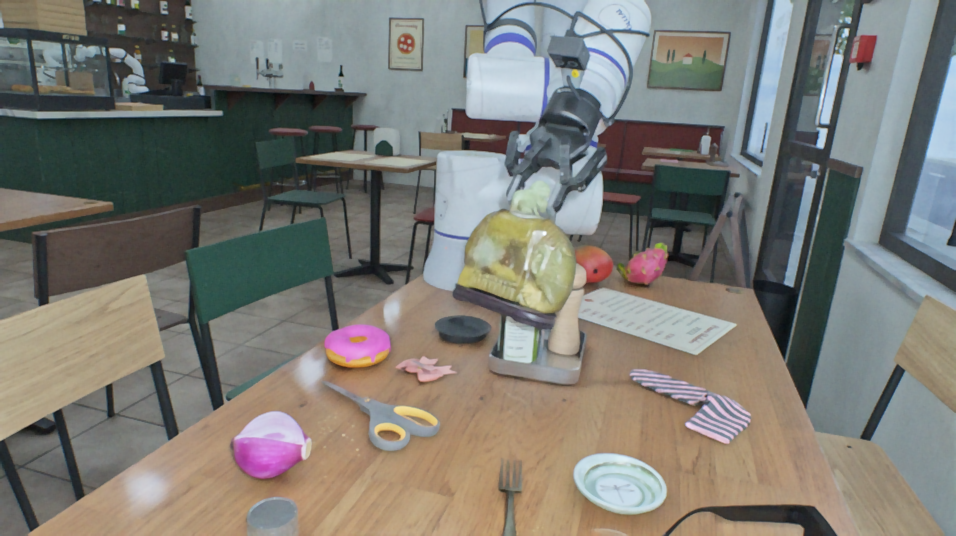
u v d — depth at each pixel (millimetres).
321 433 726
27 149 3906
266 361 2582
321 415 765
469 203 1246
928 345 1233
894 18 1960
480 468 676
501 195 1242
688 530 596
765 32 5542
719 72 6356
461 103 7273
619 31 791
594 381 904
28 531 1551
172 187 5000
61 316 955
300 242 1600
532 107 930
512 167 788
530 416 793
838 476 1211
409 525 580
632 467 665
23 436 1952
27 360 902
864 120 2114
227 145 5567
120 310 1052
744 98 5771
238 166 5749
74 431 1995
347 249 4460
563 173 755
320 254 1663
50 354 936
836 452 1298
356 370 894
